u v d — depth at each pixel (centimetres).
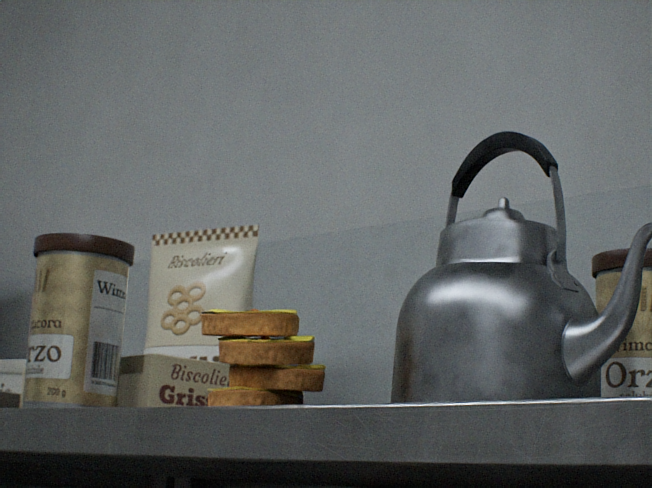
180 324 129.2
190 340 127.8
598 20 121.9
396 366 84.3
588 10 123.0
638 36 118.3
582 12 123.5
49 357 99.7
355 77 144.4
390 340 133.4
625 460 60.1
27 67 196.9
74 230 178.8
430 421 69.0
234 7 162.5
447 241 85.4
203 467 97.0
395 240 135.5
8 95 199.4
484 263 82.2
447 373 79.8
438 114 134.4
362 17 145.4
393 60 140.6
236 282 128.0
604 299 95.3
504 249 82.8
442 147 133.2
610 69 119.9
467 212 129.2
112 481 146.2
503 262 82.0
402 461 69.8
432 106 135.2
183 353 127.8
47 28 194.8
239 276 128.2
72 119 184.6
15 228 190.3
